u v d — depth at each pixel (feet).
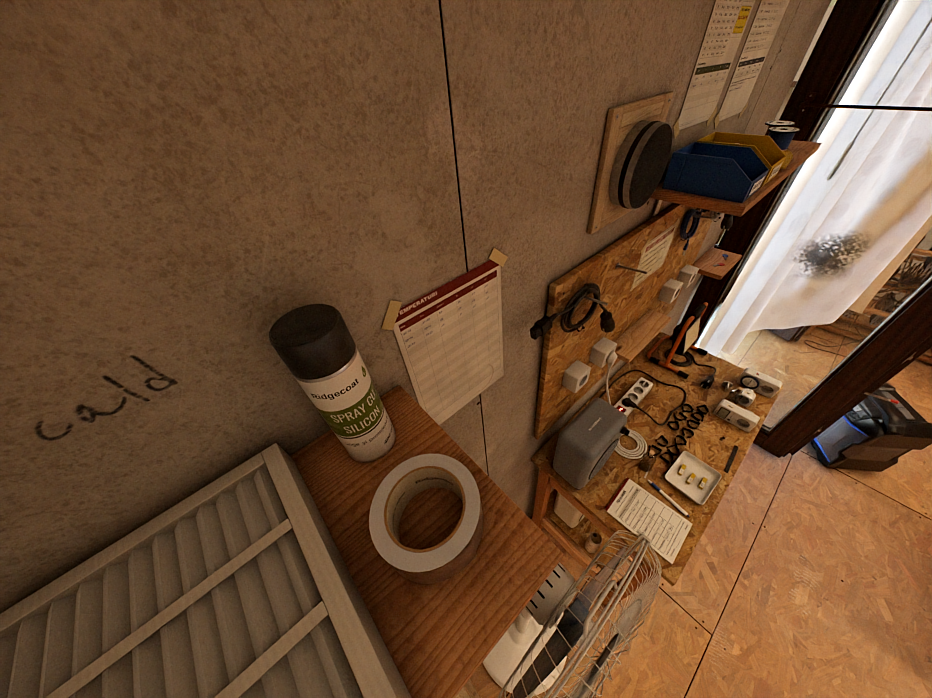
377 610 0.966
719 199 2.215
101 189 0.689
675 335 4.411
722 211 2.195
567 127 1.558
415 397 1.777
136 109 0.669
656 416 4.114
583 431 3.129
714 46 2.113
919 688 3.951
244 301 0.978
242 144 0.805
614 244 2.465
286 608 0.881
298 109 0.845
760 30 2.460
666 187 2.423
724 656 4.273
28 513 0.872
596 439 3.057
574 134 1.616
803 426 5.483
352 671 0.791
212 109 0.742
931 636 4.267
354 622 0.833
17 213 0.633
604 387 4.513
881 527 5.201
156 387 0.931
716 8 1.916
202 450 1.112
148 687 0.789
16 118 0.584
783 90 3.599
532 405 3.056
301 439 1.381
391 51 0.923
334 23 0.812
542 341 2.526
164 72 0.671
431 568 0.896
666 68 1.877
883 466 5.612
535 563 1.024
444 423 2.121
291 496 1.089
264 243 0.940
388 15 0.878
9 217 0.629
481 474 1.250
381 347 1.435
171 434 1.020
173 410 0.991
